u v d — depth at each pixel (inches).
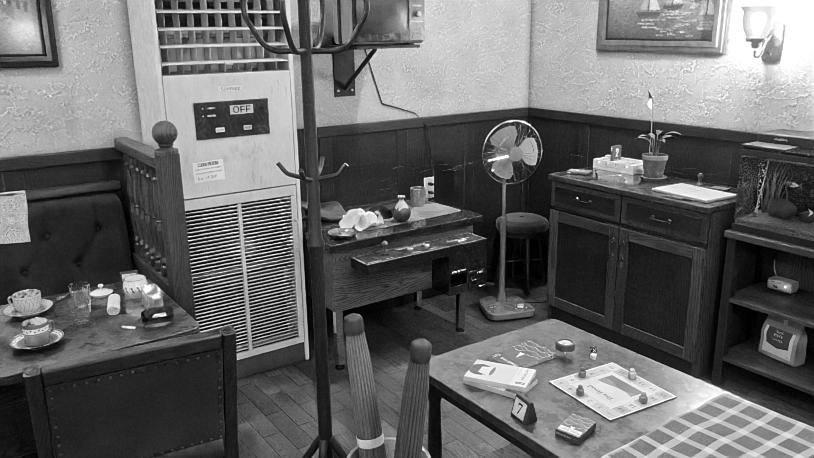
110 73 117.01
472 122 162.36
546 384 79.13
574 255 143.76
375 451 76.25
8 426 98.51
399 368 131.77
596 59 152.51
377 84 146.38
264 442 108.66
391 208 144.96
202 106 113.50
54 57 110.89
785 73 120.52
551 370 82.34
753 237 113.69
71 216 113.92
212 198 117.88
